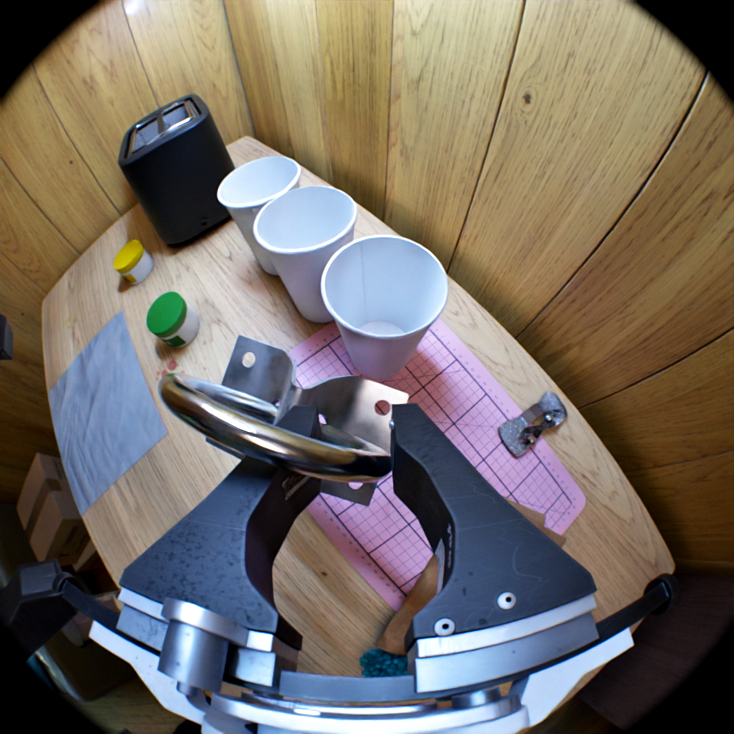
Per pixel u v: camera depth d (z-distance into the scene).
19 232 0.256
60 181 0.279
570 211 0.199
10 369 0.388
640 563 0.227
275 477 0.079
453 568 0.053
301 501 0.094
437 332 0.339
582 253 0.217
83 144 0.267
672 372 0.184
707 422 0.155
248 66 0.350
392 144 0.311
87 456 0.285
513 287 0.328
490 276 0.349
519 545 0.055
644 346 0.206
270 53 0.289
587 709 0.417
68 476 0.272
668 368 0.188
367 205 0.456
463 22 0.118
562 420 0.297
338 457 0.082
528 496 0.275
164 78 0.286
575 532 0.258
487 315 0.350
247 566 0.055
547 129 0.159
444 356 0.329
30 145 0.157
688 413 0.178
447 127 0.235
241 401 0.150
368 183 0.410
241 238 0.398
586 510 0.266
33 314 0.398
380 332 0.330
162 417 0.309
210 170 0.310
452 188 0.297
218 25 0.245
